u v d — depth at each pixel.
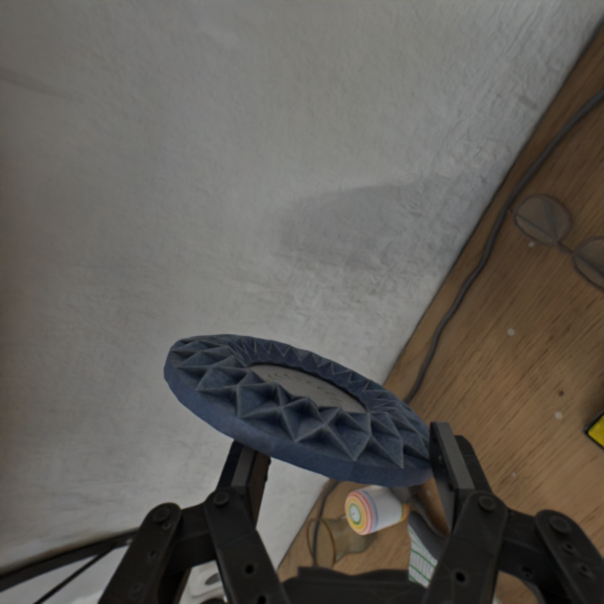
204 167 0.284
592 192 0.354
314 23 0.262
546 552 0.116
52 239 0.267
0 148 0.229
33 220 0.256
